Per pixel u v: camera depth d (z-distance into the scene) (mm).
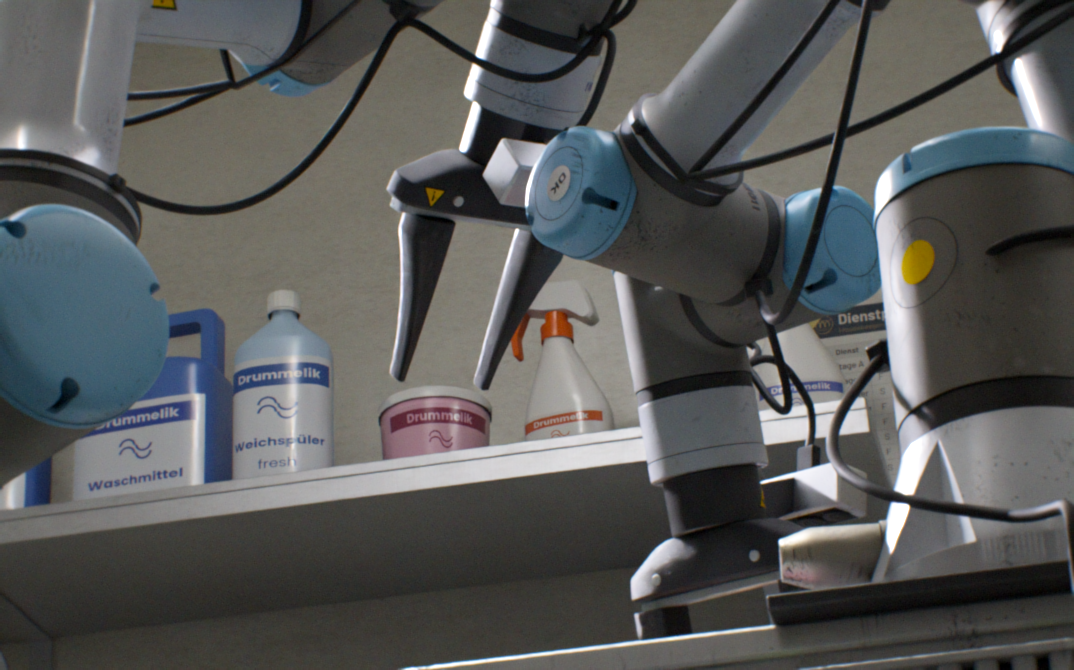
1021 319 1092
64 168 1158
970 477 1060
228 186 3085
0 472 1162
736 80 1337
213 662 2846
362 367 2951
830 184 1237
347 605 2839
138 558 2712
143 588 2781
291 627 2842
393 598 2830
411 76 3092
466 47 3092
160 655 2862
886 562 1073
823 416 2476
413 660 2797
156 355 1140
